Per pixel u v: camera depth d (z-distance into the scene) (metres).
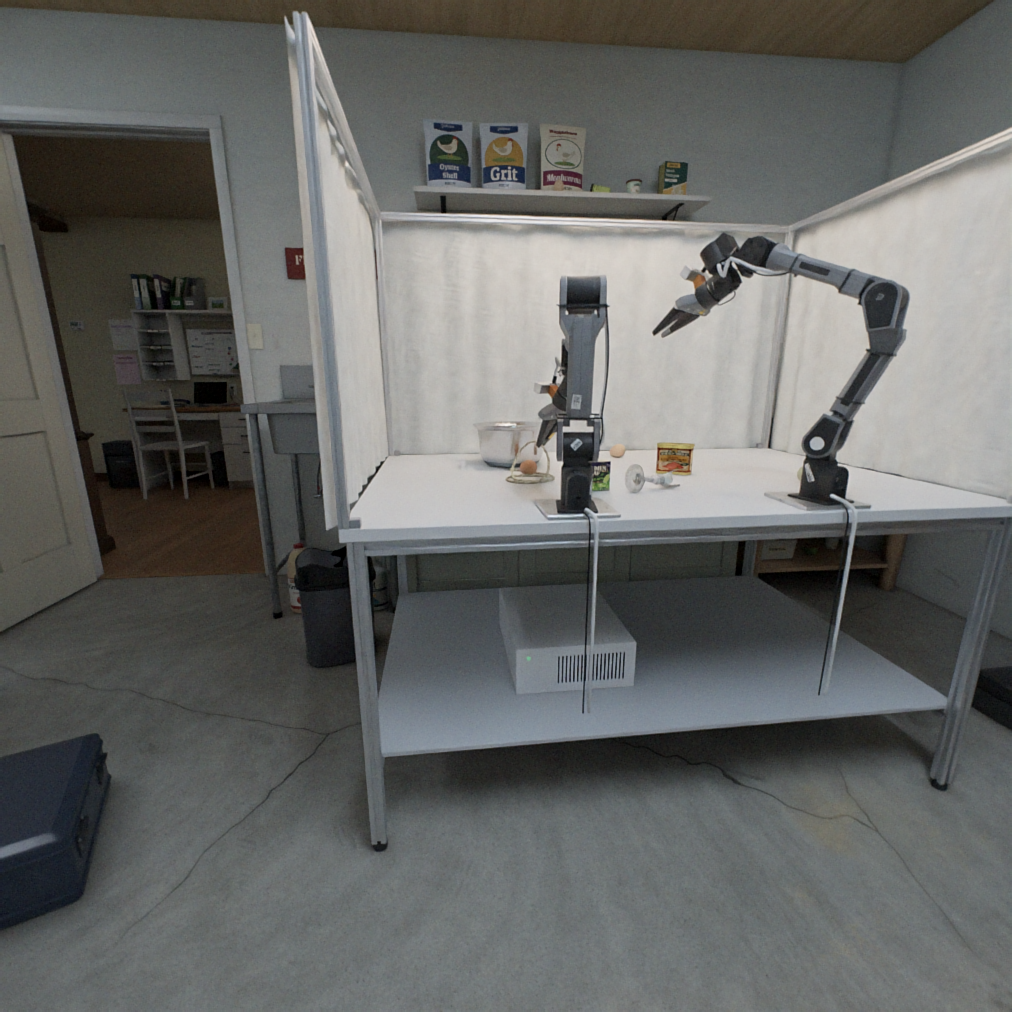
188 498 4.528
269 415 2.071
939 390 1.324
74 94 2.160
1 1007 0.860
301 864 1.112
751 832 1.186
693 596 1.908
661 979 0.897
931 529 1.107
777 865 1.106
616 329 1.862
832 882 1.068
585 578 2.306
